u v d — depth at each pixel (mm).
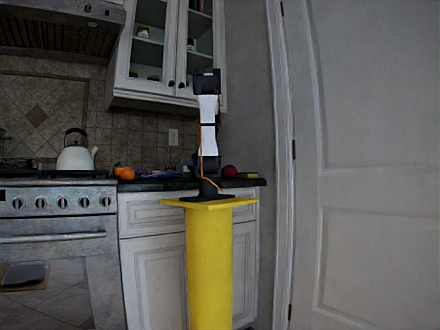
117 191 793
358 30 765
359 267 770
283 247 1070
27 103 1092
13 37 894
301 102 1018
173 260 924
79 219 701
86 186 726
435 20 527
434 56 550
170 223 927
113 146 1384
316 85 956
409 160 643
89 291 698
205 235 691
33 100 1111
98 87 1334
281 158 1098
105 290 729
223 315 693
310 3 941
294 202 1052
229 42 1476
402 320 604
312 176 972
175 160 1623
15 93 1051
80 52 1158
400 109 663
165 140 1585
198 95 725
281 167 1097
